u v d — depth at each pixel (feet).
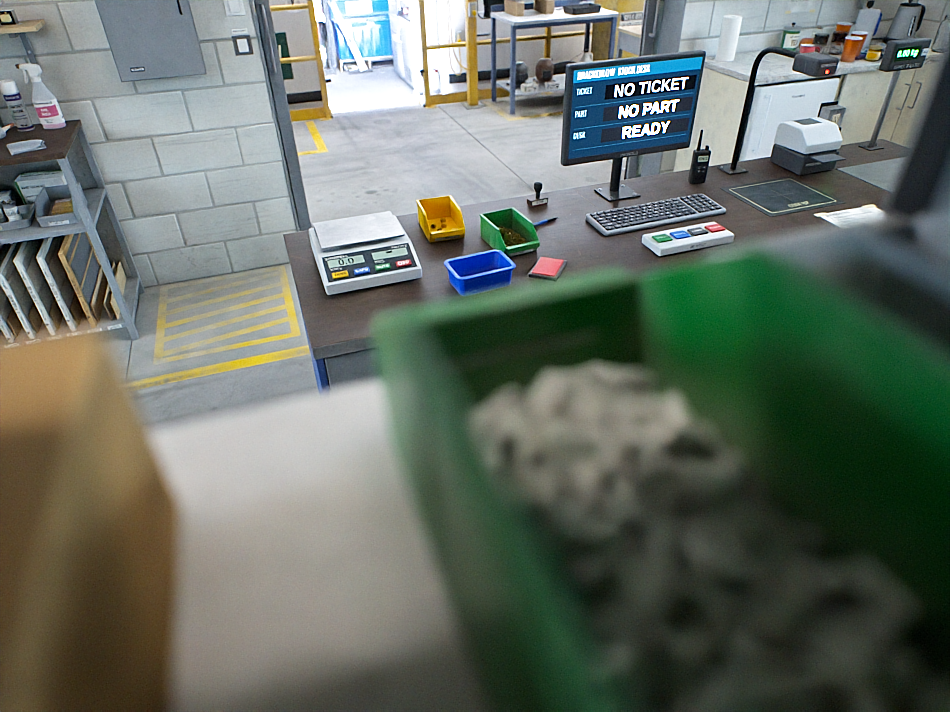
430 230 6.559
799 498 0.752
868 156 8.058
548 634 0.357
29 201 9.864
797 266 0.688
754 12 12.735
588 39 21.258
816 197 7.041
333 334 5.085
